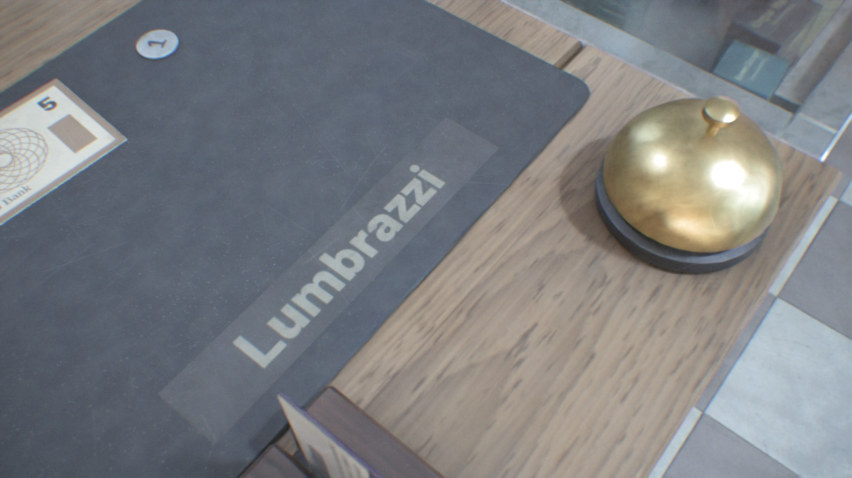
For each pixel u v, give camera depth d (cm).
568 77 41.0
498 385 31.2
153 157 38.1
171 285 33.8
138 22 43.9
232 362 31.6
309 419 20.8
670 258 33.3
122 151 38.3
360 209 36.1
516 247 35.1
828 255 146.7
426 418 30.4
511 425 30.2
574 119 39.6
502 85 40.7
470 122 39.2
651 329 32.6
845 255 146.7
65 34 43.7
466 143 38.4
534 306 33.3
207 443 29.7
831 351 135.2
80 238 35.3
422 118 39.4
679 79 42.3
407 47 42.5
